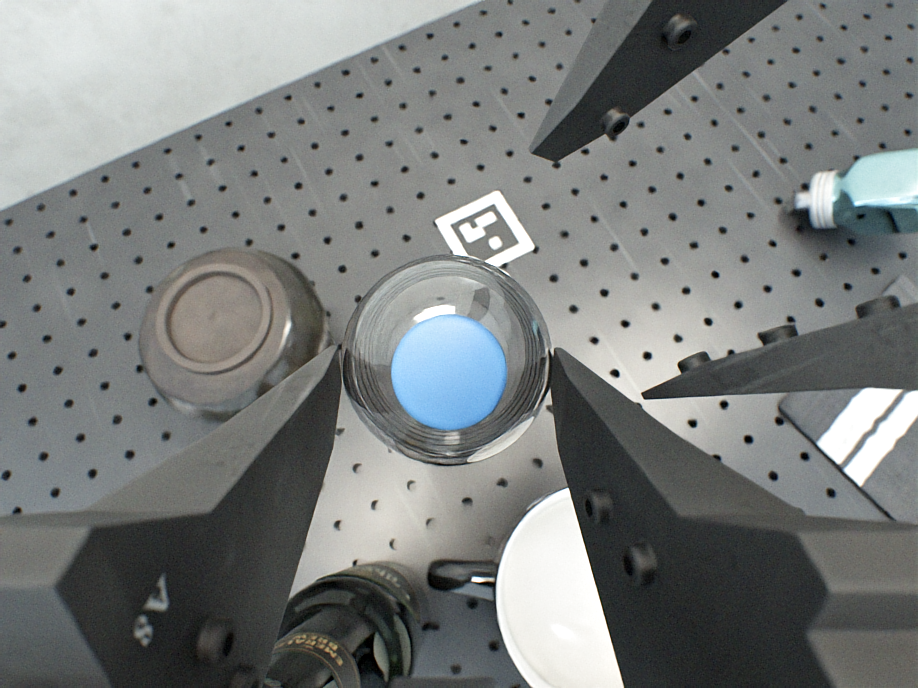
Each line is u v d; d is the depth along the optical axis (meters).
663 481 0.079
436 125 0.444
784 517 0.069
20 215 0.426
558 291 0.401
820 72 0.456
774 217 0.417
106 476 0.367
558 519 0.342
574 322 0.394
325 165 0.435
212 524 0.073
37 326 0.399
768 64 0.459
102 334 0.396
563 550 0.343
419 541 0.353
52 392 0.384
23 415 0.380
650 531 0.081
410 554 0.350
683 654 0.074
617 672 0.307
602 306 0.398
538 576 0.339
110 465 0.369
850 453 0.360
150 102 0.568
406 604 0.244
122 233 0.420
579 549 0.343
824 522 0.062
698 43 0.116
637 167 0.431
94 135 0.567
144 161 0.438
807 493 0.358
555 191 0.425
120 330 0.397
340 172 0.433
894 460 0.359
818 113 0.444
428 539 0.353
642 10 0.102
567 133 0.125
